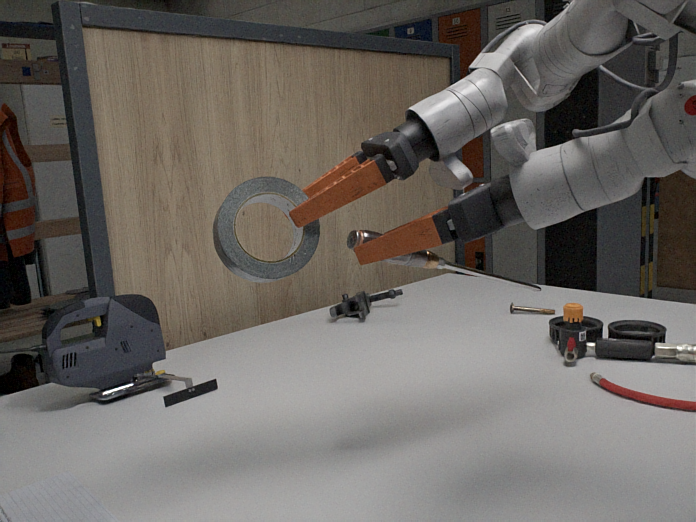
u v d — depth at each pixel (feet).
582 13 1.981
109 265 4.370
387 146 2.385
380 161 2.399
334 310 4.788
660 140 1.800
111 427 3.190
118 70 4.337
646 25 1.744
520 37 2.544
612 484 2.411
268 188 2.417
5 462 2.879
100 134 4.290
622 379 3.423
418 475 2.558
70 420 3.306
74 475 2.722
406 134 2.507
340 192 2.408
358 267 6.124
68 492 2.583
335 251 5.895
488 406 3.178
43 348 3.357
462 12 10.635
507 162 10.506
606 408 3.076
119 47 4.329
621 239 10.110
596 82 9.269
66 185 15.733
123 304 3.605
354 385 3.561
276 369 3.895
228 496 2.484
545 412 3.071
